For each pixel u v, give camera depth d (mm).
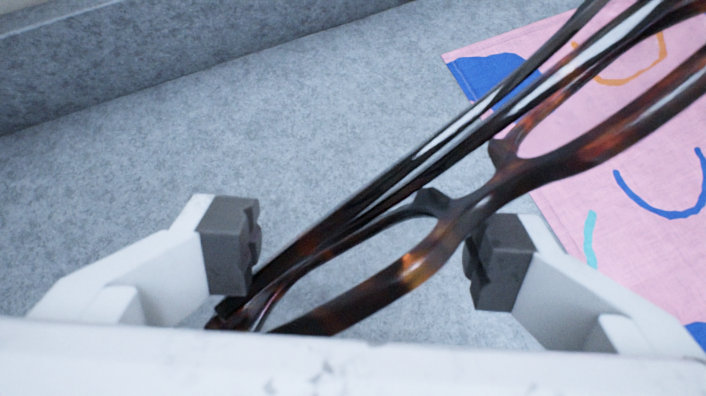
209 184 287
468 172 290
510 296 87
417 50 333
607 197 282
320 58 330
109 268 69
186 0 266
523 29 341
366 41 337
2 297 256
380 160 294
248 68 326
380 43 336
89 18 250
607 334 61
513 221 90
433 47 335
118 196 283
